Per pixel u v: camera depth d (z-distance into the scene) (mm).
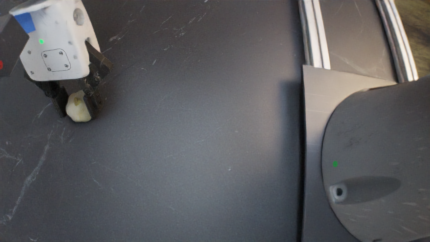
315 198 282
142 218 305
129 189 315
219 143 335
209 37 380
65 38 222
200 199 315
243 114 347
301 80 364
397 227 202
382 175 203
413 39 1290
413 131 170
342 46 386
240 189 319
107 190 313
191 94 352
